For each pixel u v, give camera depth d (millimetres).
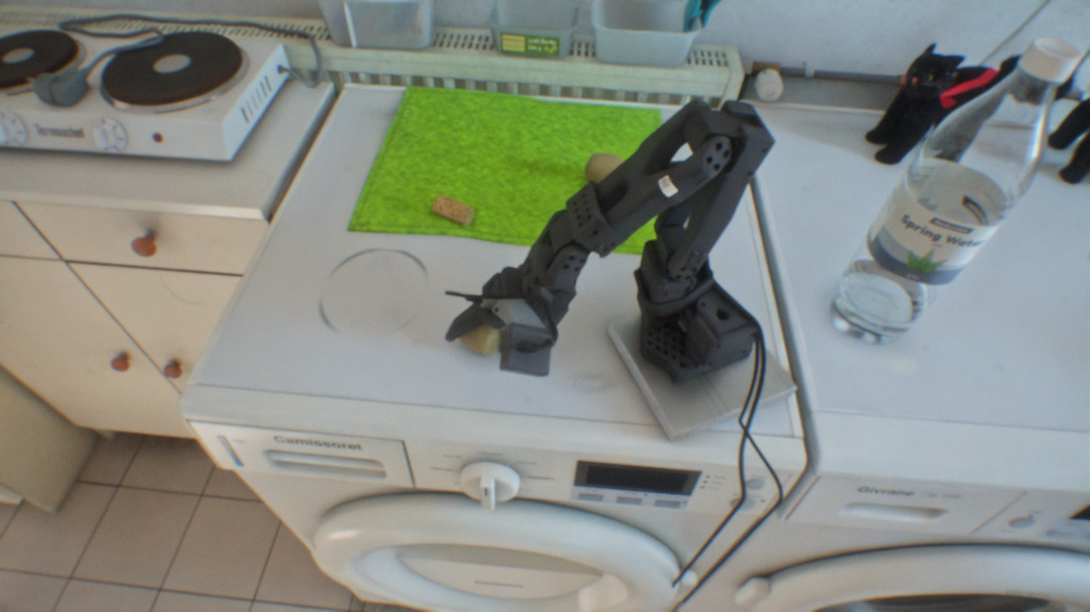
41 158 779
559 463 569
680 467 556
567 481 594
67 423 1318
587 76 879
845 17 878
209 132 740
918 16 866
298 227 709
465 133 830
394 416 555
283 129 830
